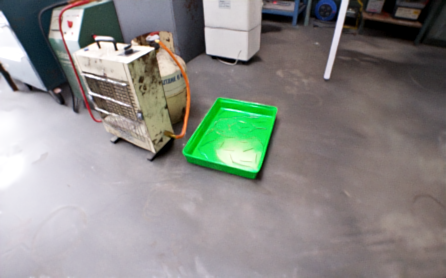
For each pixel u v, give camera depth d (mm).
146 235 674
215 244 649
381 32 2281
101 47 739
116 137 1005
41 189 809
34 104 1330
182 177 846
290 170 851
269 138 991
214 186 811
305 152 918
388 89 1297
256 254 621
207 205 752
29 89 1463
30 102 1356
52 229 681
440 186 744
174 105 1006
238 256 619
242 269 590
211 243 652
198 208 745
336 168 845
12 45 1027
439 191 728
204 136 1013
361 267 565
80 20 852
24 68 1142
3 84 1631
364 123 1047
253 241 651
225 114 1131
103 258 615
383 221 663
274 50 1784
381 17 2048
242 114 1126
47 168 895
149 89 734
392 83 1357
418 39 1904
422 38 2014
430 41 1951
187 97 985
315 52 1751
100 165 903
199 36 1657
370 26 2450
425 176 783
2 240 648
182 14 1399
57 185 825
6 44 1063
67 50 888
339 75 1437
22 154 968
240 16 1329
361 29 2132
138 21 1500
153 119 801
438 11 1794
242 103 1116
